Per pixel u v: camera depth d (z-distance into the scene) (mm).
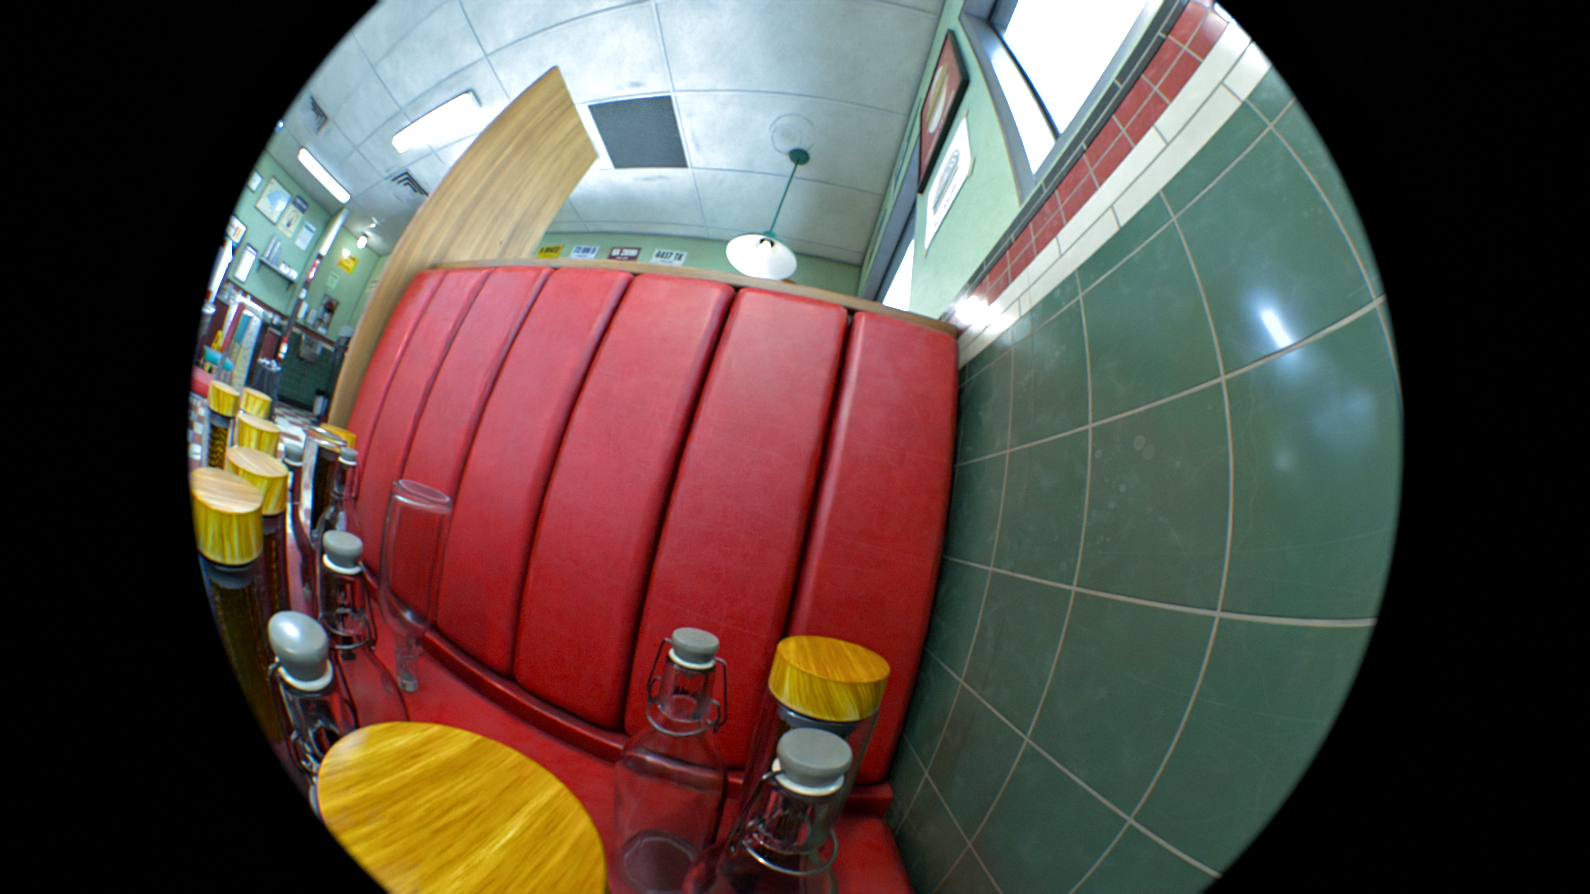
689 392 385
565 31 779
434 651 268
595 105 1385
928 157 770
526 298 411
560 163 734
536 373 378
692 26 907
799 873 67
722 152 1770
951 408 395
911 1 672
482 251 611
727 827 204
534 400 368
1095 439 190
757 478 360
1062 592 187
